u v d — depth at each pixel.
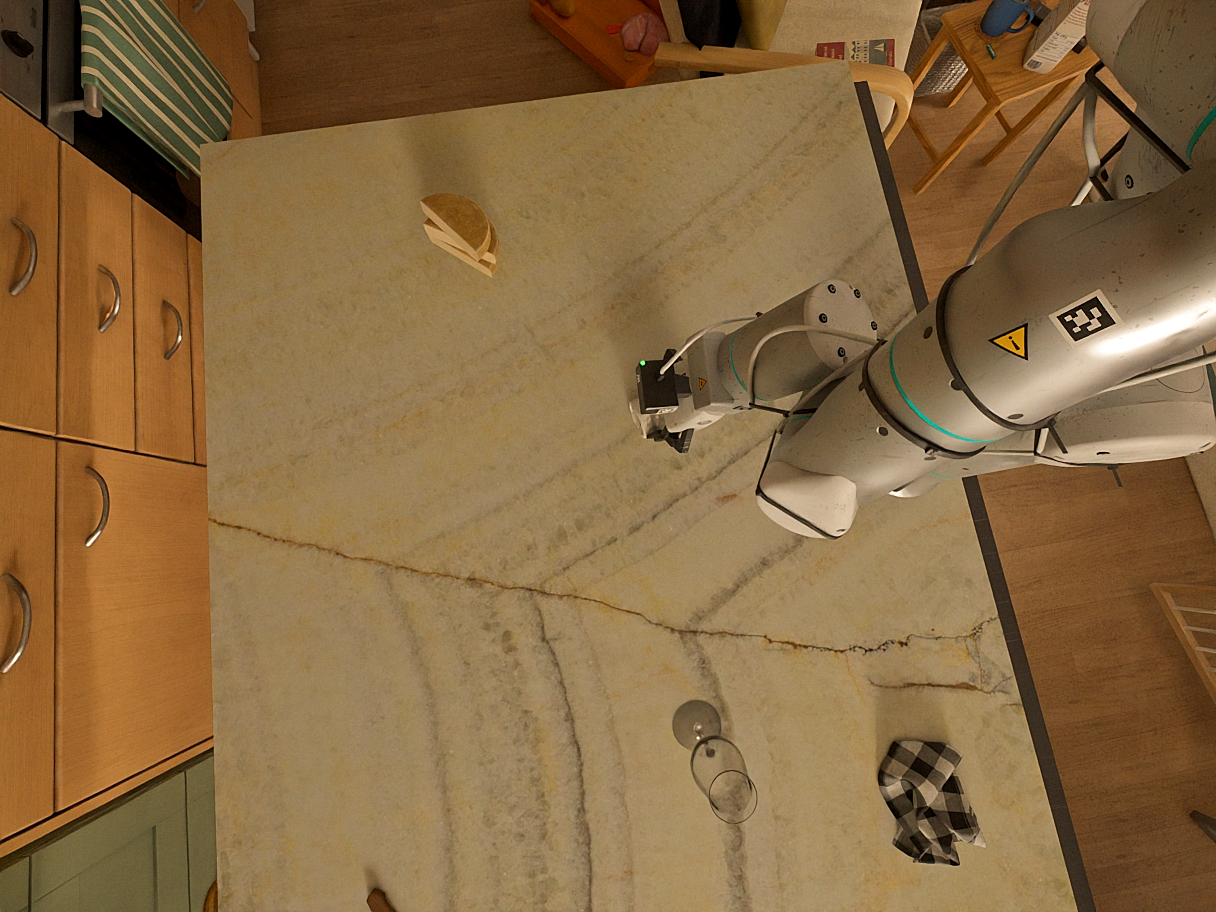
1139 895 1.378
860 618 0.816
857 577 0.827
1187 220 0.210
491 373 0.883
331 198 0.939
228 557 0.830
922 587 0.825
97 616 0.857
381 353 0.889
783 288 0.911
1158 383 0.443
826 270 0.917
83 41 0.954
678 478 0.853
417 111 1.780
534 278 0.913
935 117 1.781
